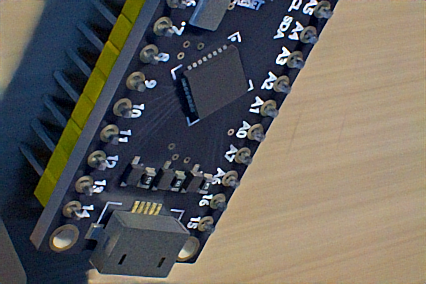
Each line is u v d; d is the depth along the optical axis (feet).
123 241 0.338
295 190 0.436
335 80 0.415
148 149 0.336
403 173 0.466
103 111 0.321
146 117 0.329
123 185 0.339
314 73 0.407
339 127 0.430
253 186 0.423
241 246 0.437
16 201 0.368
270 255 0.450
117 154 0.331
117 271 0.344
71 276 0.399
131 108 0.324
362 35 0.410
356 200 0.459
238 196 0.421
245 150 0.358
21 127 0.353
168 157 0.342
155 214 0.352
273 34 0.338
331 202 0.452
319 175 0.439
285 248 0.452
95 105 0.324
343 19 0.400
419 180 0.474
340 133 0.432
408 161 0.463
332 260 0.472
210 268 0.435
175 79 0.327
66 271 0.396
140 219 0.345
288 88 0.347
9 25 0.331
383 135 0.446
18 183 0.364
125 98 0.321
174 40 0.319
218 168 0.356
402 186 0.470
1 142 0.352
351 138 0.437
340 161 0.441
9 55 0.336
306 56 0.350
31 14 0.333
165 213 0.354
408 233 0.490
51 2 0.334
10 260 0.290
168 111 0.332
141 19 0.314
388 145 0.451
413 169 0.468
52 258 0.389
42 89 0.349
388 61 0.424
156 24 0.313
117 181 0.337
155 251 0.348
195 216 0.362
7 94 0.343
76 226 0.338
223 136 0.350
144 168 0.340
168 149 0.341
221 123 0.346
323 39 0.401
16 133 0.353
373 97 0.431
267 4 0.330
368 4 0.403
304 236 0.454
